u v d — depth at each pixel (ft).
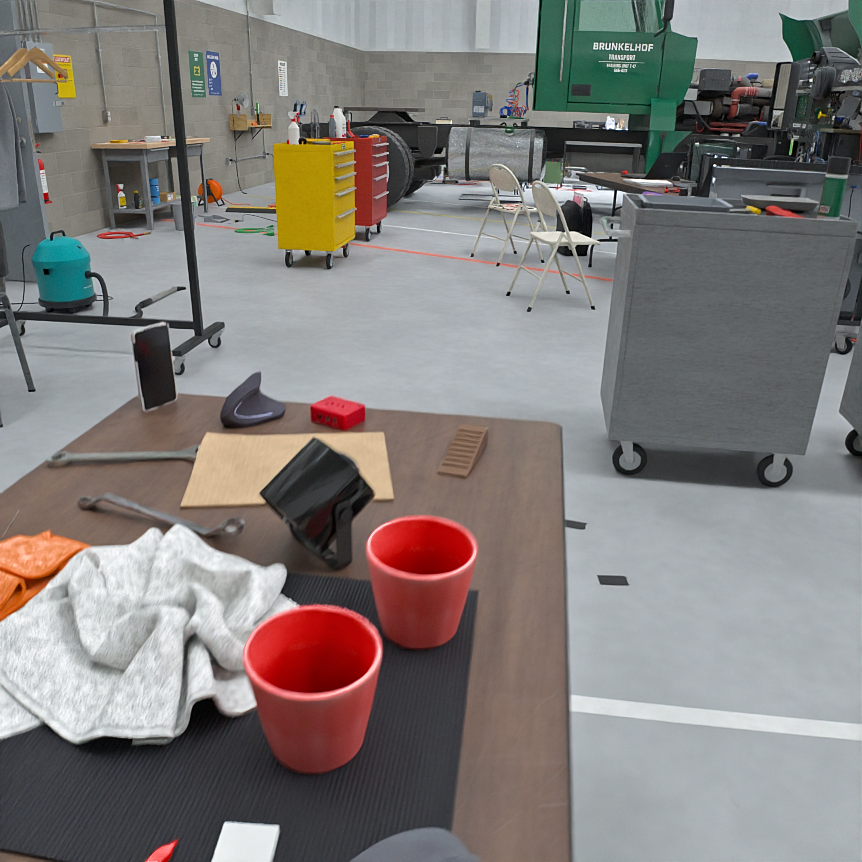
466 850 1.673
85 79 23.229
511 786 1.868
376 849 1.645
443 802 1.805
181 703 2.067
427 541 2.476
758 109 28.293
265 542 2.899
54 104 21.319
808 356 7.756
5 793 1.777
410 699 2.127
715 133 29.162
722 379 8.002
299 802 1.794
